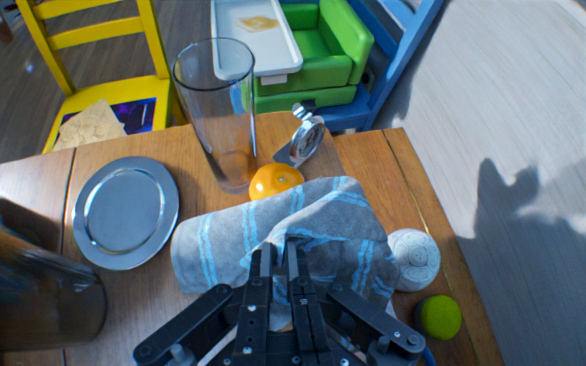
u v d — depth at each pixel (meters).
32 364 0.135
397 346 0.100
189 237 0.219
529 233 0.428
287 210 0.232
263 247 0.162
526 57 0.379
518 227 0.453
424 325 0.457
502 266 0.497
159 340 0.085
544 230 0.396
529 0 0.340
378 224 0.233
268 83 0.581
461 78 0.540
